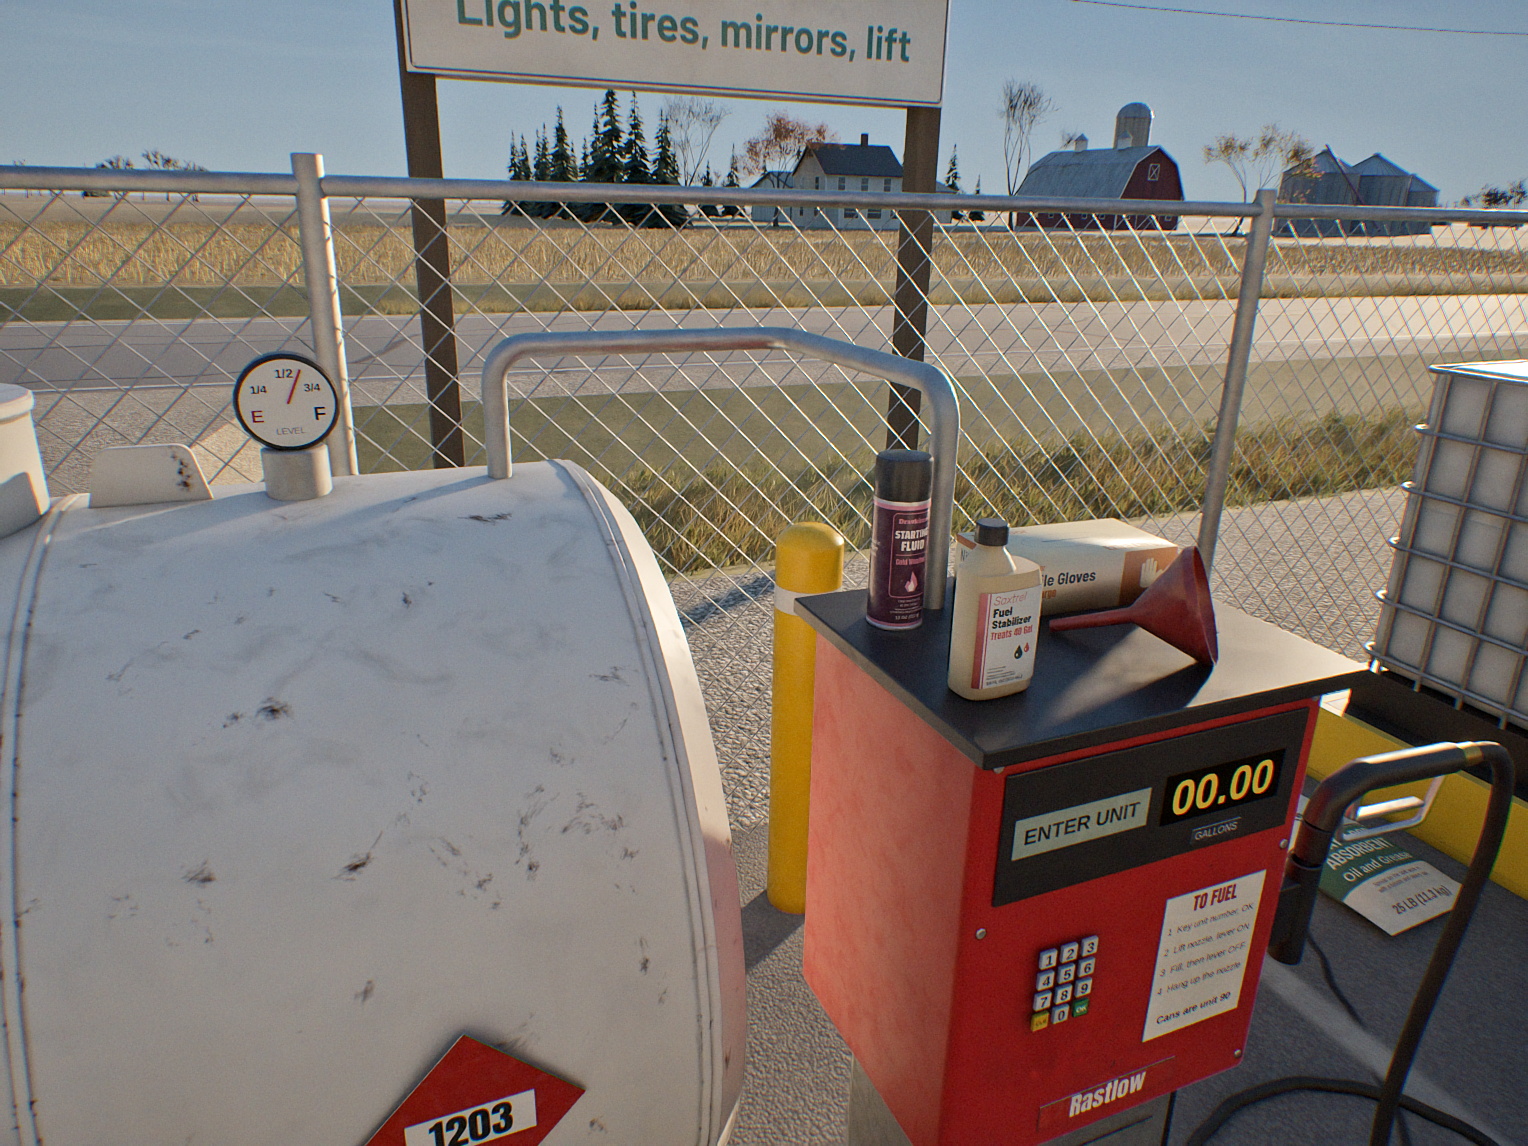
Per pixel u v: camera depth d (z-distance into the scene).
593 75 4.683
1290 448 11.029
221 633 1.093
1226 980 1.226
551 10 4.532
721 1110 1.208
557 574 1.248
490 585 1.214
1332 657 1.126
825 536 2.451
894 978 1.170
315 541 1.224
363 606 1.155
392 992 1.018
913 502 1.122
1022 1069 1.125
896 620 1.166
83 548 1.158
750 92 4.988
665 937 1.125
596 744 1.141
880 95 5.253
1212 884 1.158
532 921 1.073
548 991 1.077
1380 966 2.618
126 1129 0.932
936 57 5.309
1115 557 1.237
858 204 2.530
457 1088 1.036
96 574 1.121
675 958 1.130
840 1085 2.227
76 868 0.944
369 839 1.032
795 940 2.665
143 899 0.954
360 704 1.084
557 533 1.306
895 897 1.146
